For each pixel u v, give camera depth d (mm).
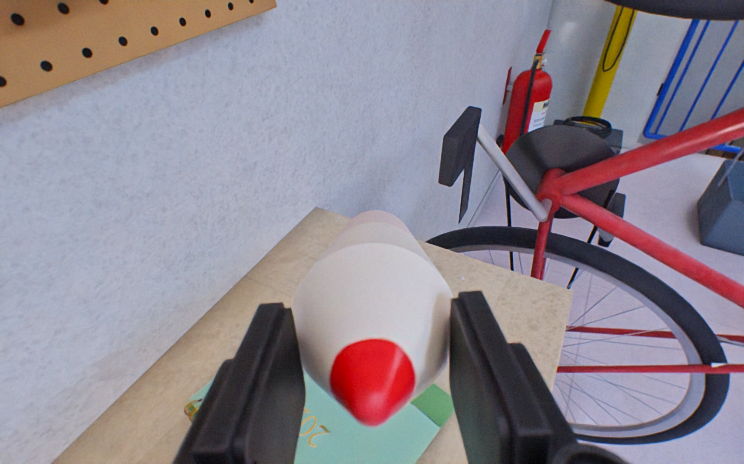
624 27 1701
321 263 101
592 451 54
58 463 325
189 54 331
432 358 85
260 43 395
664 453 1039
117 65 284
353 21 523
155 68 309
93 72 251
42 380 302
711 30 3304
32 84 226
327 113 532
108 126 291
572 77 2094
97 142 287
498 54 1281
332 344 78
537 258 651
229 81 375
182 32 296
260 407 65
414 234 1038
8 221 254
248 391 65
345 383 69
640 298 637
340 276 92
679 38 1778
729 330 1299
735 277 1462
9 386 282
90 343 327
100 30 248
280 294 448
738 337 632
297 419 90
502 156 527
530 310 411
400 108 734
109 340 342
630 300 1413
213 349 399
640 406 1133
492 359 68
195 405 346
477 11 966
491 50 1189
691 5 389
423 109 837
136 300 354
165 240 363
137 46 270
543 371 360
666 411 1119
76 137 274
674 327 638
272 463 69
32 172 258
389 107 692
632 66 1931
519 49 1562
